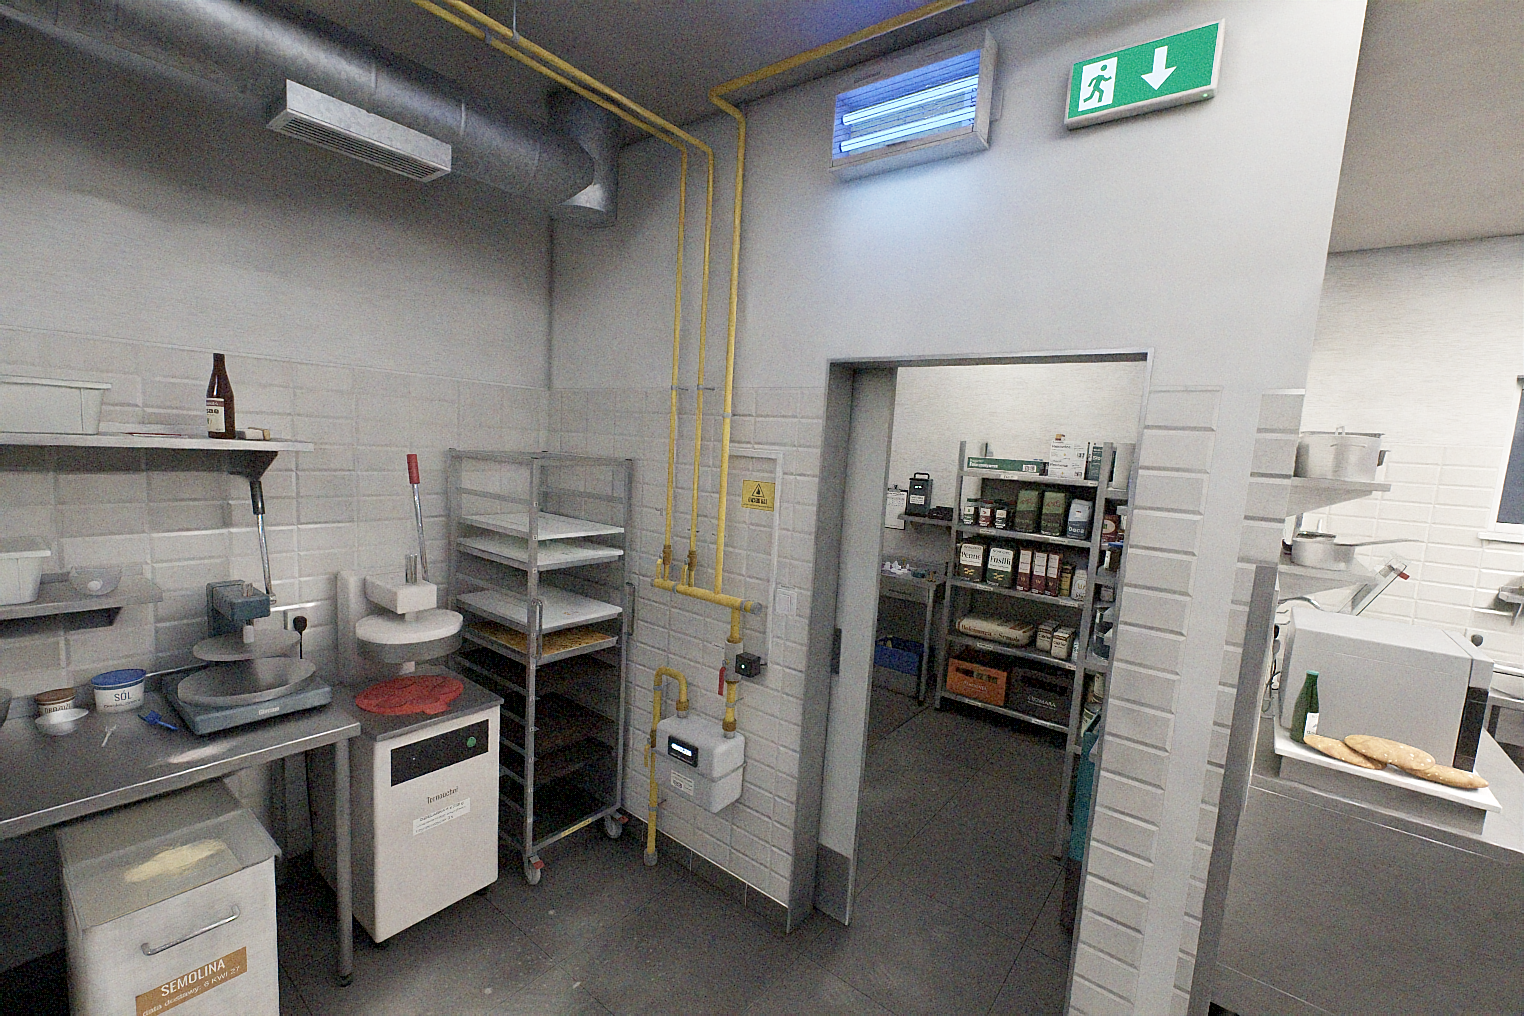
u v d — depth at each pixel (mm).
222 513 2207
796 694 2315
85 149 1861
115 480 1992
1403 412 3343
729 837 2559
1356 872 1822
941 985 2203
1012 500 4422
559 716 2909
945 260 1889
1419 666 1854
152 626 2100
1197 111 1501
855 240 2067
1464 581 3243
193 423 2120
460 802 2338
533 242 2982
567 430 3064
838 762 2421
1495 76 1893
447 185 2654
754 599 2411
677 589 2525
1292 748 1929
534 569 2407
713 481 2505
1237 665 1513
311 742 1877
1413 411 3320
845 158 1965
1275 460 1449
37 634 1902
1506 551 3150
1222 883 1555
